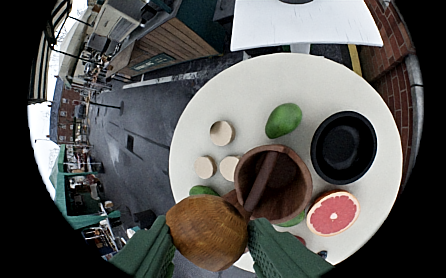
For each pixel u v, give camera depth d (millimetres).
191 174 363
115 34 1137
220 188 311
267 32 333
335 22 240
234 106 332
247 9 379
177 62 1780
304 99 255
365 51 723
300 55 271
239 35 376
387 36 386
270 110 288
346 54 934
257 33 347
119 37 1213
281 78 286
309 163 227
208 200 66
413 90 248
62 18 931
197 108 389
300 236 188
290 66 279
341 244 127
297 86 266
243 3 392
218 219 53
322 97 236
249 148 296
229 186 301
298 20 292
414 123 235
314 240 168
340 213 139
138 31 1145
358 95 195
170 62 1791
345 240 127
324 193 180
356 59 863
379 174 138
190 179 362
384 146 146
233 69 351
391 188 108
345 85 213
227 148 322
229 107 338
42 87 782
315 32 267
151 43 1253
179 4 843
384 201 109
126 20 934
